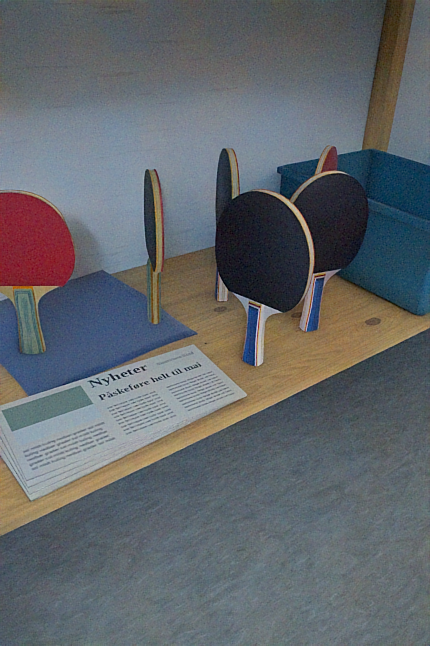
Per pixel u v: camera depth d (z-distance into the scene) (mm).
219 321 954
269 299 786
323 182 809
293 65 1156
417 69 1397
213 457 1127
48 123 906
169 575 901
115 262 1105
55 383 791
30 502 616
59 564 908
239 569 916
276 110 1182
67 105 911
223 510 1017
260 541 964
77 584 879
